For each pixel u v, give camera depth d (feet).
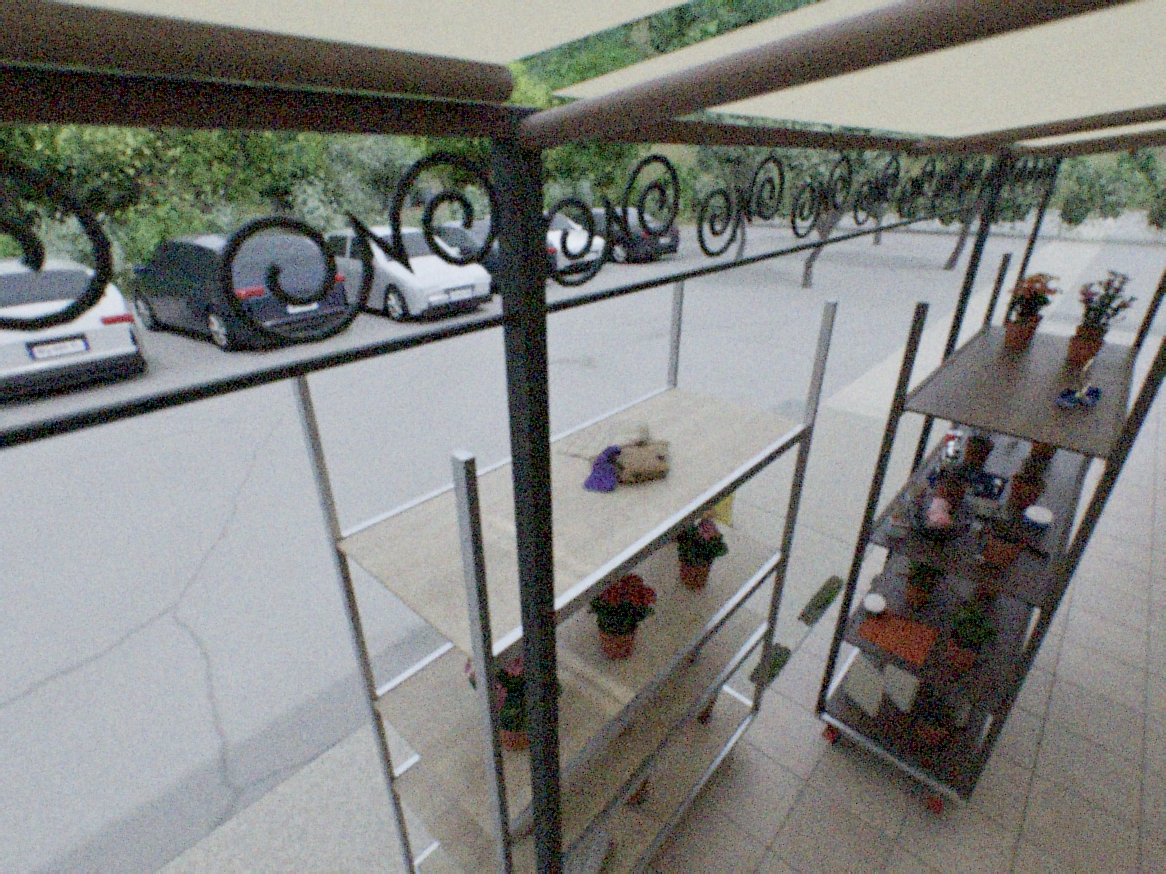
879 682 7.565
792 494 6.486
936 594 7.980
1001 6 1.045
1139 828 7.141
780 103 2.658
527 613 2.873
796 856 6.844
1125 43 2.189
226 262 1.451
